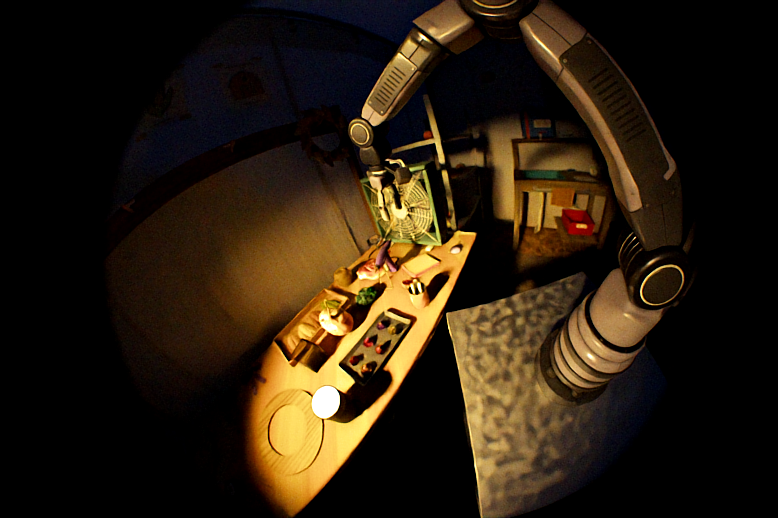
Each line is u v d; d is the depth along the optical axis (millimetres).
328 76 681
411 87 178
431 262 781
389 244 786
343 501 404
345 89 794
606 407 153
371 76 920
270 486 162
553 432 185
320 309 745
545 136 1148
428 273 749
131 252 181
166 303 302
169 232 310
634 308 106
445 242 909
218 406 366
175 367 288
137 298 198
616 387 168
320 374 476
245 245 573
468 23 78
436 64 151
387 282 779
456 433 674
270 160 599
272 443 279
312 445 282
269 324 677
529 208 1861
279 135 544
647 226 74
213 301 469
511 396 293
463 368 393
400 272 811
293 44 444
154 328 246
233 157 424
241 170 507
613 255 1016
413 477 514
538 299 469
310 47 521
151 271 255
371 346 527
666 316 407
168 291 313
